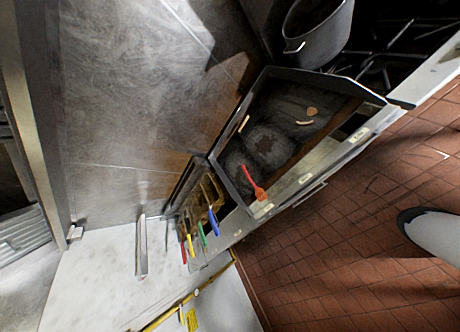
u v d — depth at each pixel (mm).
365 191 970
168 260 1310
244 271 1720
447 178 706
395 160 874
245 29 610
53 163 548
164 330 932
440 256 552
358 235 968
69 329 712
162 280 1156
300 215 1300
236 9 538
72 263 915
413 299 738
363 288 907
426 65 370
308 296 1153
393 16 481
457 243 461
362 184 988
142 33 460
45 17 334
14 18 254
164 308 1024
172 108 718
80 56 425
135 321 885
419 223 684
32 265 792
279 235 1436
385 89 438
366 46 540
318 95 600
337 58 571
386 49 451
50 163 523
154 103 654
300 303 1192
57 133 535
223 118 955
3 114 358
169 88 638
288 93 720
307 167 615
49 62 395
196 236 1302
